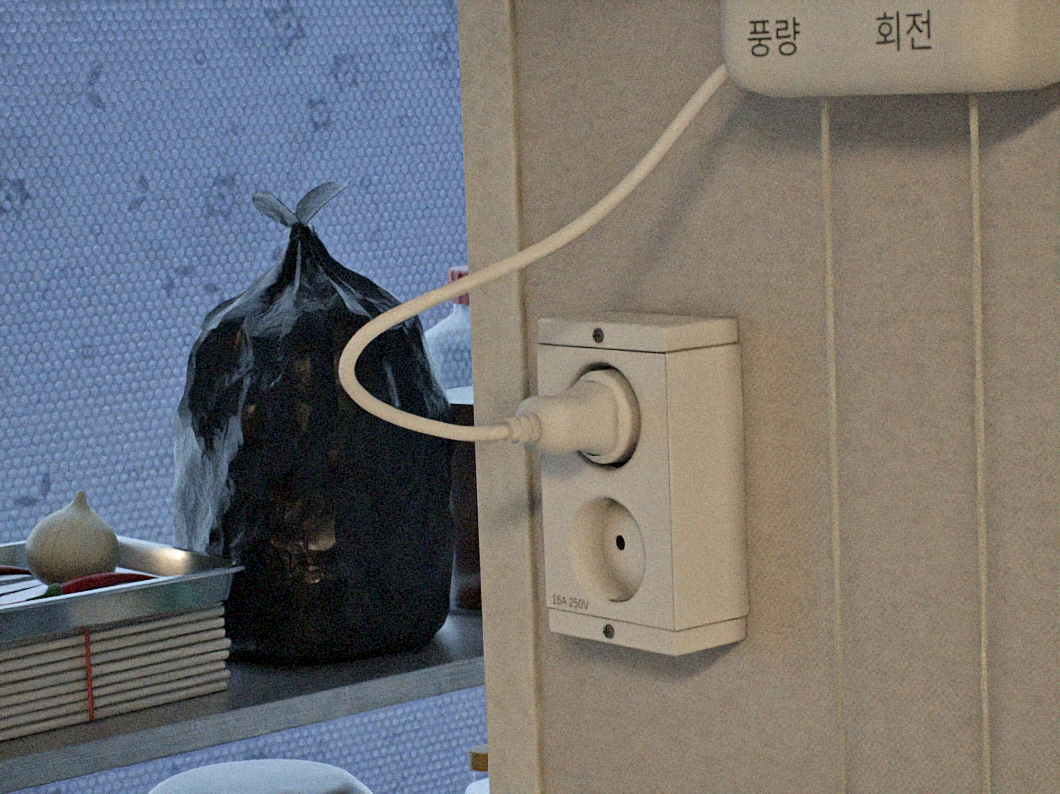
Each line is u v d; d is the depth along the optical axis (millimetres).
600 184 1048
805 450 980
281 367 2200
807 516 983
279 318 2218
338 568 2202
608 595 1022
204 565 2154
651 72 1020
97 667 2061
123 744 2017
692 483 987
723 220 1000
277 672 2207
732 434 999
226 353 2229
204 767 2333
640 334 984
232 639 2231
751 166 986
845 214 954
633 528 1020
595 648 1079
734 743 1024
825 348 968
